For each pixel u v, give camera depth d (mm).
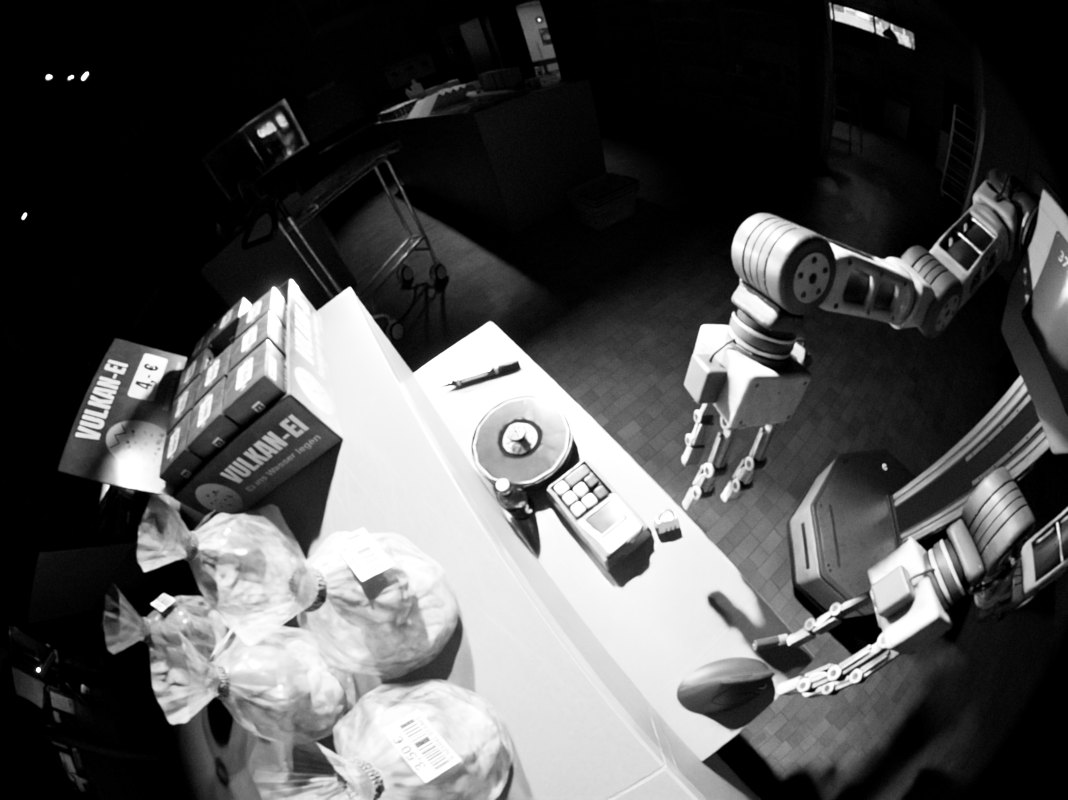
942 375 978
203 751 172
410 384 513
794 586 824
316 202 1273
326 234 2262
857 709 537
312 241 2135
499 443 563
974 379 871
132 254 4108
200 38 1551
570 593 449
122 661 248
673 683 348
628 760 155
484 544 266
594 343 1612
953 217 1467
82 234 2104
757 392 258
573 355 1604
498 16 3793
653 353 1502
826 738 530
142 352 340
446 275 2238
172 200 3145
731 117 2469
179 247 3689
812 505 777
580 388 1500
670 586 419
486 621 233
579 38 3119
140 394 305
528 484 514
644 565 444
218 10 1343
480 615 236
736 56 1985
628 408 1393
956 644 423
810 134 2102
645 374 1456
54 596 124
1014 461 209
